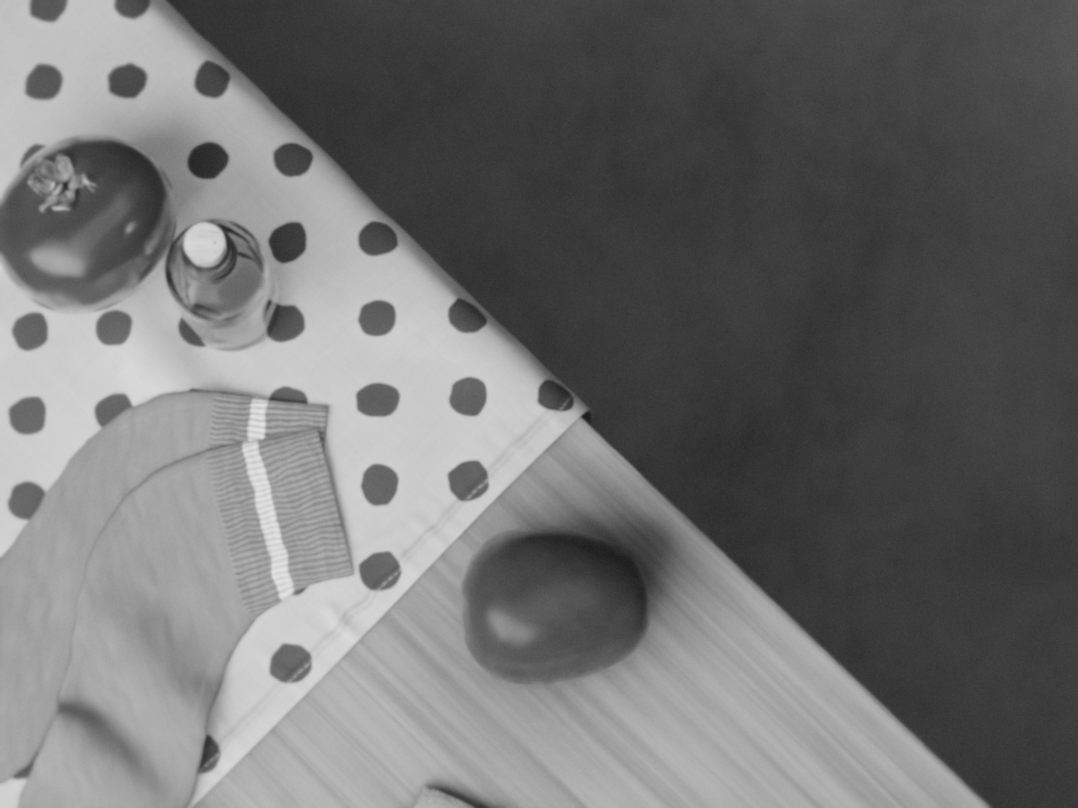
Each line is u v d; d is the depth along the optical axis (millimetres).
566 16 2036
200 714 1042
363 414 1079
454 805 1041
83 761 1036
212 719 1054
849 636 1941
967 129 2019
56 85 1107
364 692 1057
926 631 1942
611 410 1974
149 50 1109
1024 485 1964
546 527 1032
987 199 2008
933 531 1957
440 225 2002
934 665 1937
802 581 1949
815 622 1943
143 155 1052
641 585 1020
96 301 1048
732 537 1955
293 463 1070
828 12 2037
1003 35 2034
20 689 1052
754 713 1056
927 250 2000
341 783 1050
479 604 1011
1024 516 1959
